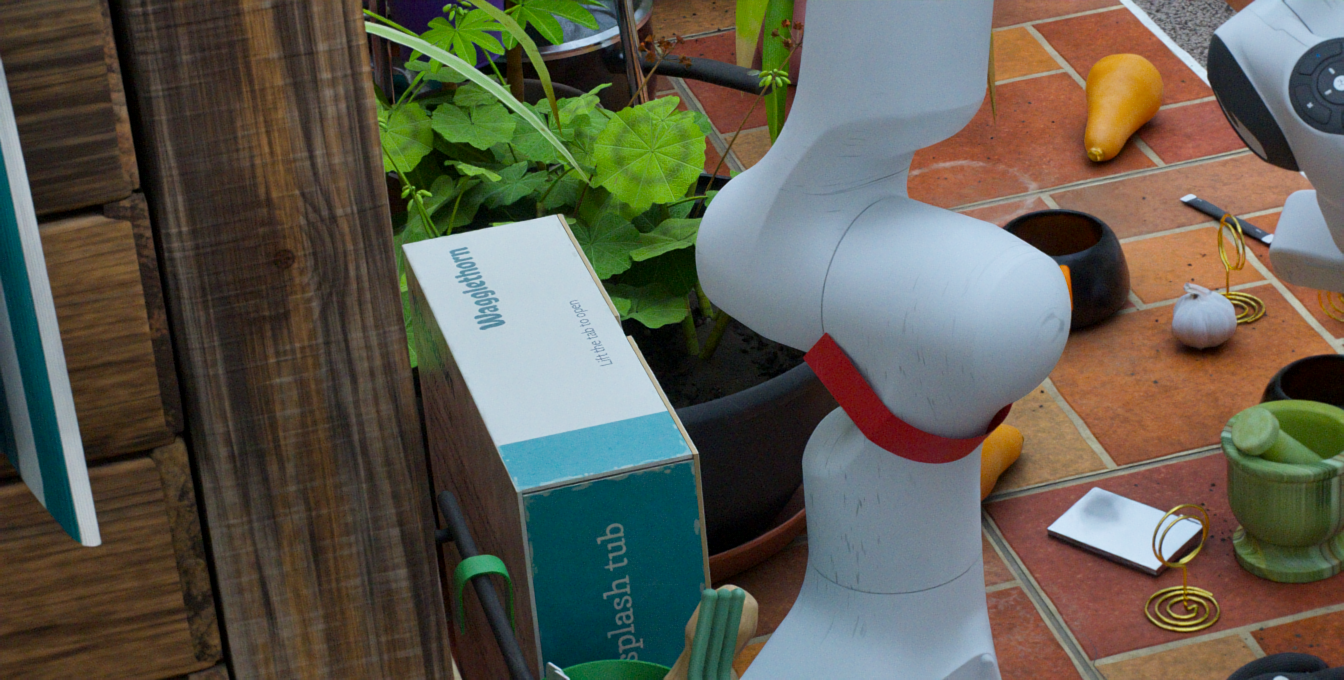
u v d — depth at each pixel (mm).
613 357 2022
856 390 2059
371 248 1446
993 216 2884
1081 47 3171
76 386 1439
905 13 1972
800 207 2051
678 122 2368
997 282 1989
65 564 1477
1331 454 2384
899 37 1977
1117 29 3200
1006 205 2900
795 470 2403
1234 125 2332
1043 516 2463
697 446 2317
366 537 1510
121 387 1445
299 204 1428
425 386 2201
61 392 1377
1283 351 2644
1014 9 3260
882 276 2021
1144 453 2528
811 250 2052
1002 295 1988
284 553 1502
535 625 1940
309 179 1424
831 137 2015
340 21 1396
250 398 1463
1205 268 2773
